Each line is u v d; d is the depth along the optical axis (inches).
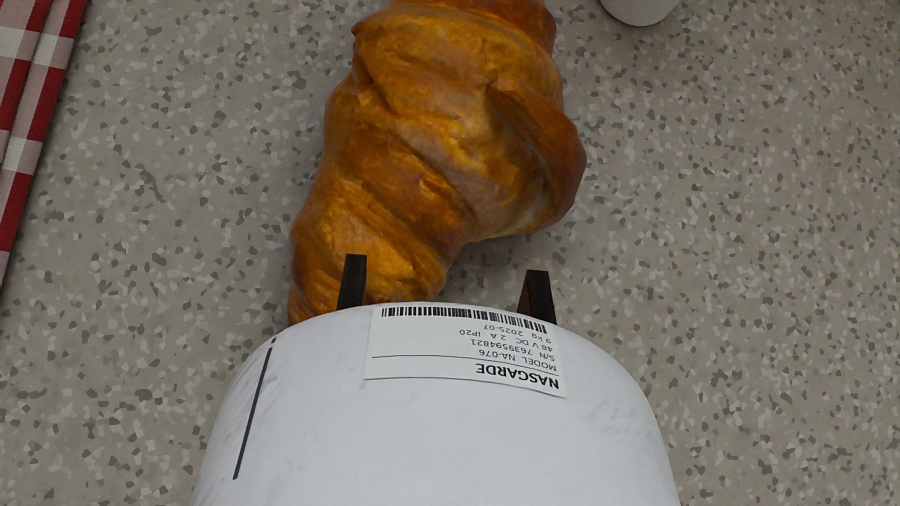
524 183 7.09
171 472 7.38
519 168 6.92
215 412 7.57
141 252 7.77
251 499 3.27
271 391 3.82
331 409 3.55
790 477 8.52
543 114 6.46
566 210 7.42
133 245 7.77
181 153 8.06
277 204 8.13
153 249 7.80
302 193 8.20
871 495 8.66
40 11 7.79
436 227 6.78
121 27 8.23
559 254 8.57
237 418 3.83
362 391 3.60
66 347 7.44
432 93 6.46
